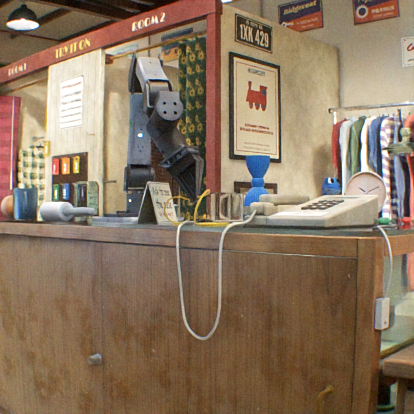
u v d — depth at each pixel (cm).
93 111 390.1
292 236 106.1
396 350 110.0
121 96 438.6
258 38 343.5
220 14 318.1
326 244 101.2
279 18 445.0
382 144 326.5
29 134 528.0
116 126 435.7
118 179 437.7
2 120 486.2
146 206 143.4
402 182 328.7
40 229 163.7
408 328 374.9
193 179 134.8
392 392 304.0
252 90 337.5
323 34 418.8
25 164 511.1
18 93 518.0
